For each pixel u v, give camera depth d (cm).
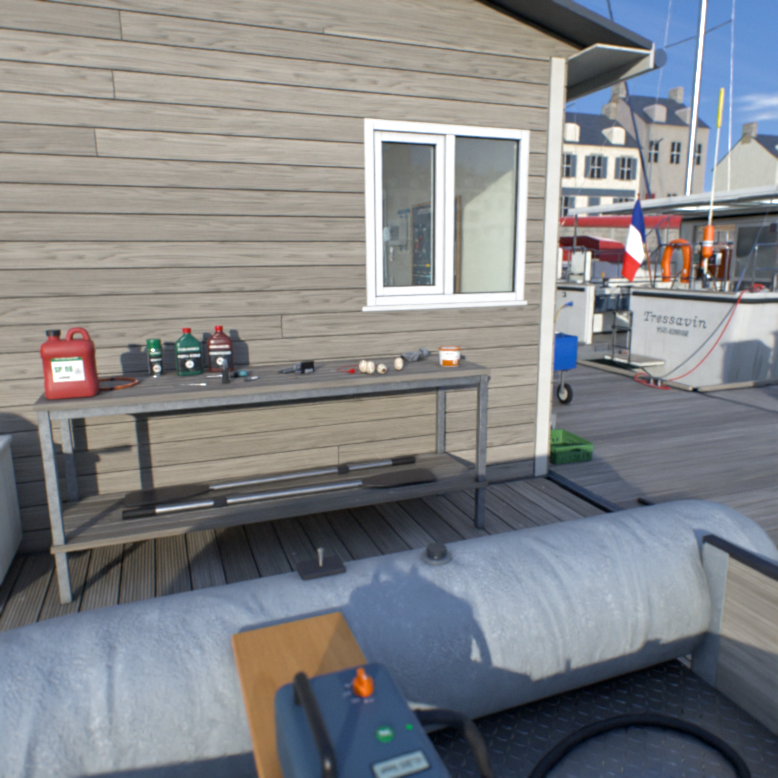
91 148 279.1
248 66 295.8
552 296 380.5
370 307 340.1
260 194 308.7
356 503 293.0
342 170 320.8
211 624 122.1
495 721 144.8
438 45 326.4
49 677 108.8
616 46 335.8
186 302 305.8
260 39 295.5
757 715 144.5
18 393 287.0
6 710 102.7
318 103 310.4
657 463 420.4
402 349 351.7
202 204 300.0
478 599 136.7
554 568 146.1
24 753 101.0
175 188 294.5
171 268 300.5
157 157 289.2
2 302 278.1
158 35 280.2
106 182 283.7
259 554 296.3
